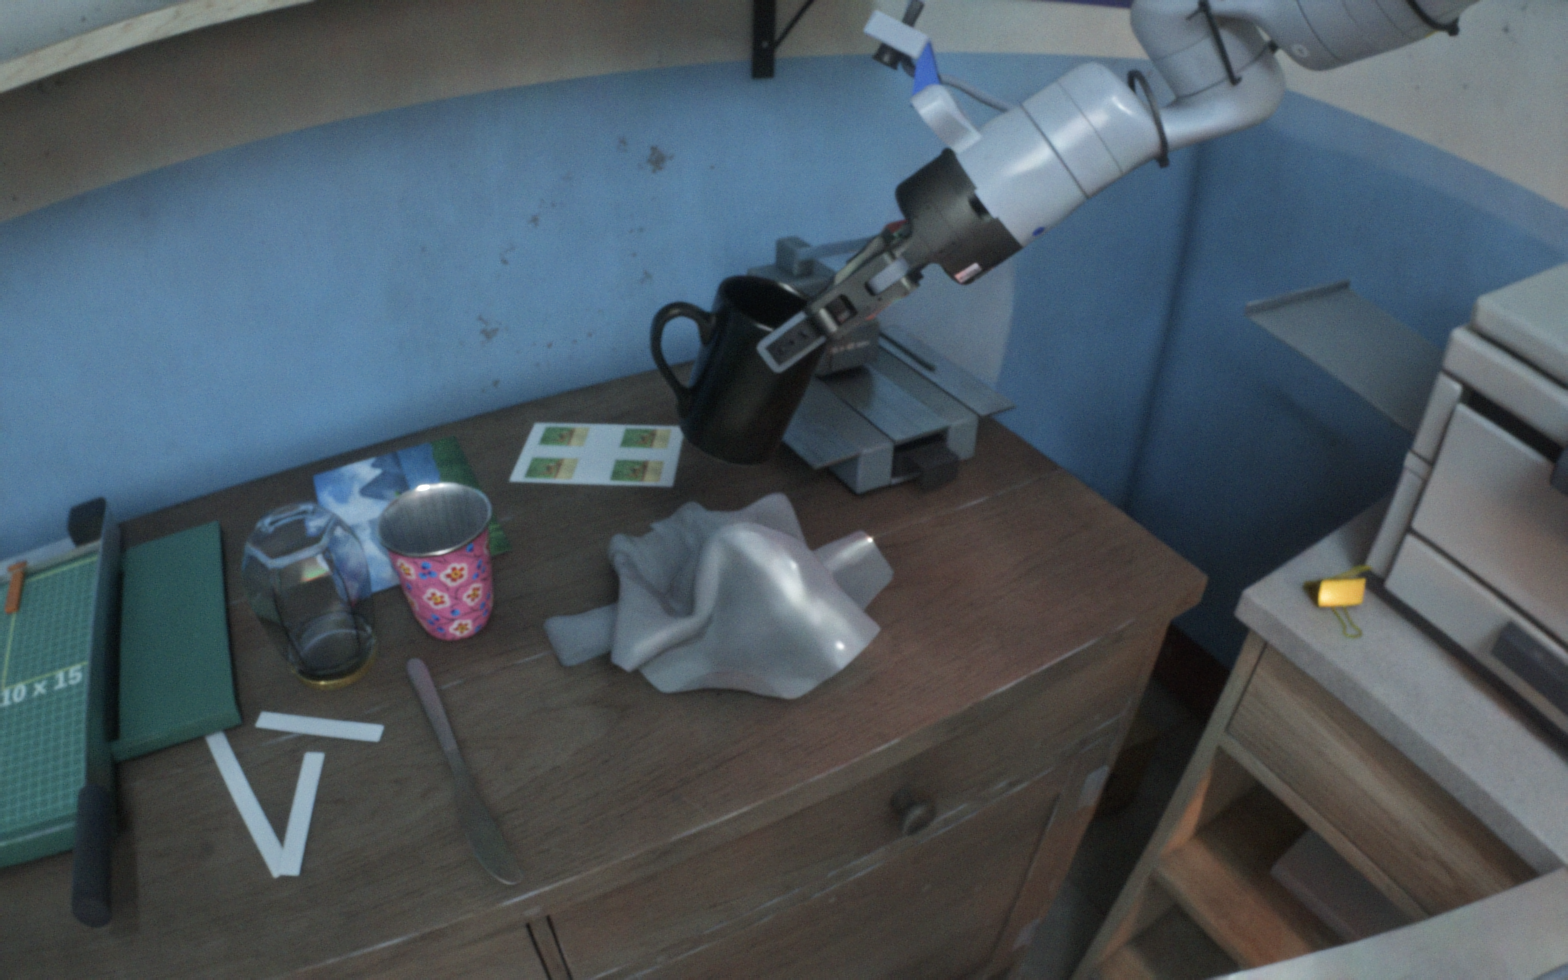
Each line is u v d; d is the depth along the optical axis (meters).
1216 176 1.284
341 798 0.530
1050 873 0.966
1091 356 1.395
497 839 0.510
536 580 0.717
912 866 0.754
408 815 0.526
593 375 0.974
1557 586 0.558
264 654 0.629
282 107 0.667
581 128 0.827
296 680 0.611
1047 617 0.697
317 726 0.574
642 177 0.886
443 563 0.603
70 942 0.398
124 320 0.672
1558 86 0.747
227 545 0.732
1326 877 0.902
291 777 0.538
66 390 0.665
